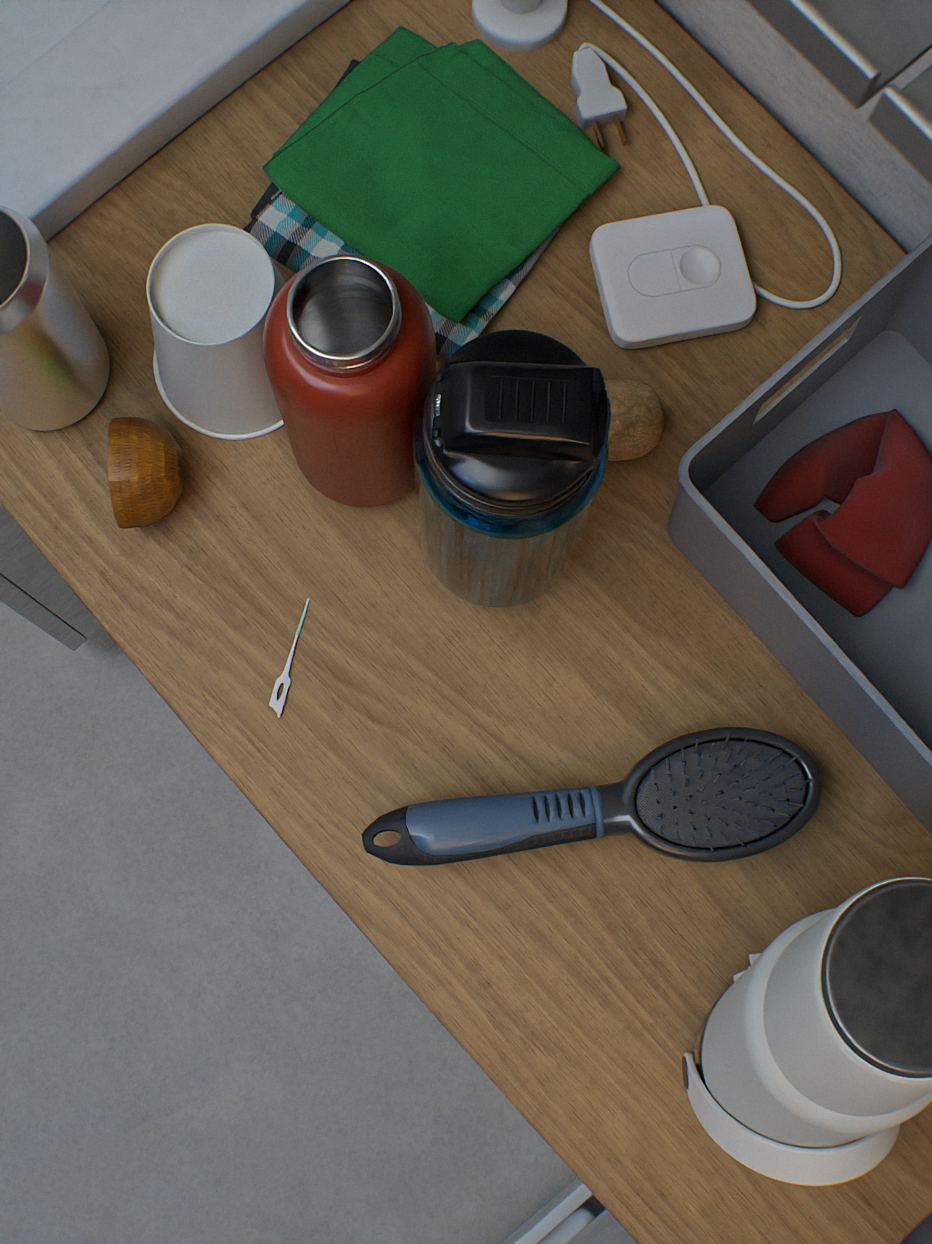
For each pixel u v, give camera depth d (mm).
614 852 828
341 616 848
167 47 858
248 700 842
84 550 855
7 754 1639
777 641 808
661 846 791
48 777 1635
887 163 844
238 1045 1592
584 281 877
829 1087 595
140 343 873
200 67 856
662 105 894
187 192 887
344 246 870
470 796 801
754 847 790
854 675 721
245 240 776
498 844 791
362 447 732
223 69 864
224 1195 1568
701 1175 802
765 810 793
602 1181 802
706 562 815
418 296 692
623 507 857
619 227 863
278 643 846
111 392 869
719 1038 712
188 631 848
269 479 860
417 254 854
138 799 1632
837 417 861
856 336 813
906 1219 796
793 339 871
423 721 839
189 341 758
